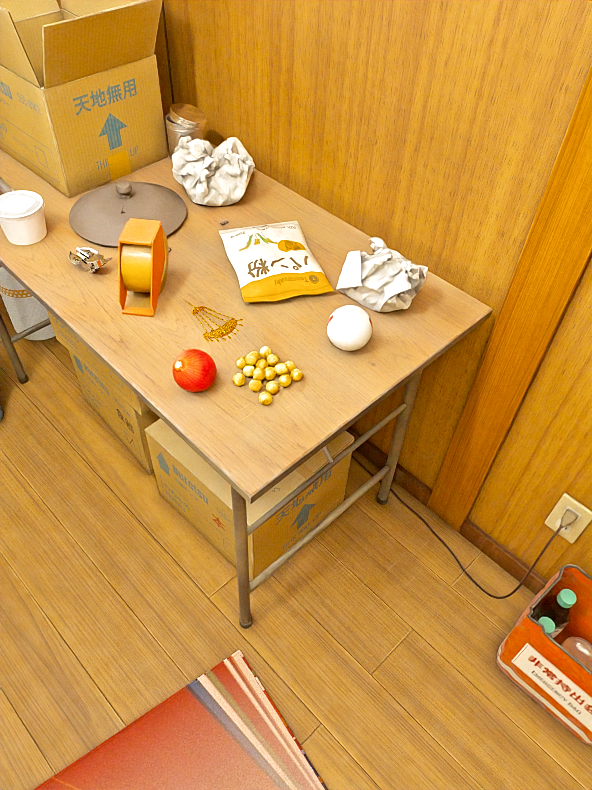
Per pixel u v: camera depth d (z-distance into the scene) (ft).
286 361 3.627
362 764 4.484
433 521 5.821
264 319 3.858
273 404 3.408
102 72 4.293
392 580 5.419
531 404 4.367
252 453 3.186
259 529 4.722
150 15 4.169
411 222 4.310
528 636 4.409
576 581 4.673
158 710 4.628
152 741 4.492
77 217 4.376
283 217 4.601
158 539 5.583
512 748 4.593
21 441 6.228
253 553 4.912
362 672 4.902
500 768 4.504
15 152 4.891
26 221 4.112
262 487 3.064
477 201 3.839
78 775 4.335
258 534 4.763
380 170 4.273
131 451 6.123
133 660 4.891
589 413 4.046
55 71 4.006
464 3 3.276
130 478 5.993
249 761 4.435
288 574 5.416
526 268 3.767
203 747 4.479
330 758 4.502
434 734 4.633
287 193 4.819
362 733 4.617
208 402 3.398
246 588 4.549
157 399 3.397
